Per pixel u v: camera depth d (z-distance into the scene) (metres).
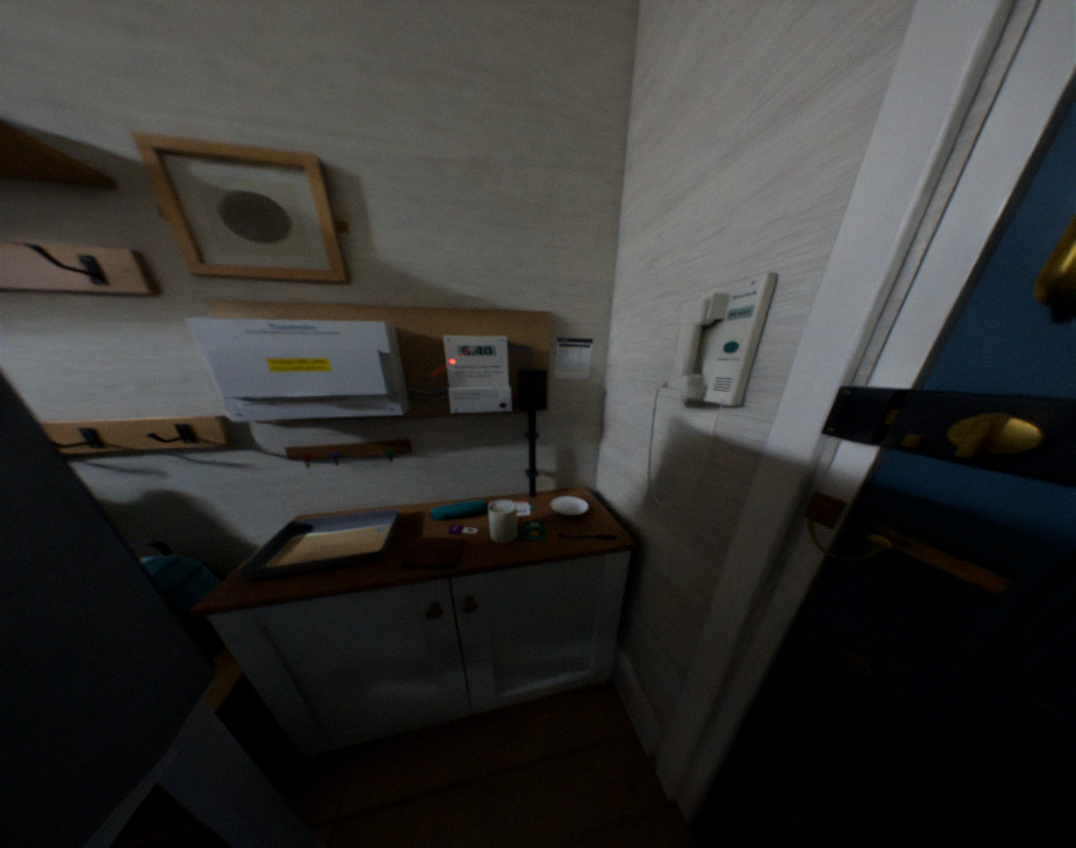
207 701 0.598
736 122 0.391
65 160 0.440
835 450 0.316
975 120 0.214
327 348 0.576
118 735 0.256
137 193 0.513
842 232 0.280
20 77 0.442
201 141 0.491
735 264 0.411
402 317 0.657
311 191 0.544
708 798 0.575
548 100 0.582
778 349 0.365
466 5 0.510
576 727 0.819
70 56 0.445
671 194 0.520
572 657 0.810
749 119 0.374
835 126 0.292
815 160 0.310
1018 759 0.223
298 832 0.499
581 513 0.766
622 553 0.678
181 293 0.575
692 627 0.570
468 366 0.675
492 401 0.680
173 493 0.712
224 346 0.540
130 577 0.282
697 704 0.550
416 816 0.660
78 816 0.232
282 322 0.545
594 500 0.875
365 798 0.688
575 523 0.751
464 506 0.783
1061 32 0.182
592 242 0.697
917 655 0.271
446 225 0.624
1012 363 0.210
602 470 0.919
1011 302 0.209
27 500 0.221
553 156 0.618
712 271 0.450
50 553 0.229
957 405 0.218
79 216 0.508
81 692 0.235
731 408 0.439
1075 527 0.193
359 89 0.521
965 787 0.250
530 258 0.682
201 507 0.739
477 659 0.713
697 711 0.551
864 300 0.269
